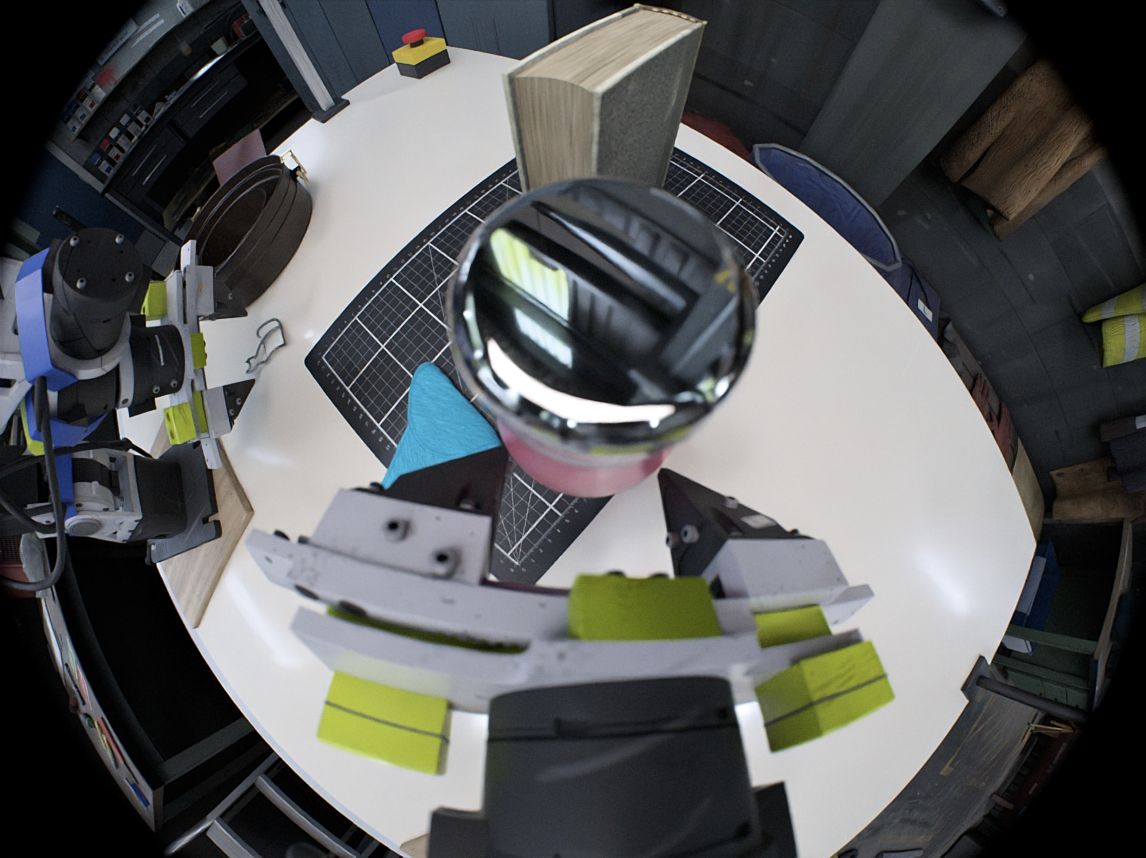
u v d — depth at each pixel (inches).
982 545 9.45
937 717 7.70
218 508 9.75
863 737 8.11
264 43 36.21
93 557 17.83
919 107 8.25
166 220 44.45
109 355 3.26
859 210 16.83
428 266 11.75
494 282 2.01
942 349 23.89
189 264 6.48
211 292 7.45
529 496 10.31
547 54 4.00
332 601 2.30
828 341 11.26
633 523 10.25
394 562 2.70
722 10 17.51
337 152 13.65
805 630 3.05
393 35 22.65
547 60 3.98
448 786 8.30
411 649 2.11
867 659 2.23
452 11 17.62
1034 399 19.58
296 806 13.32
